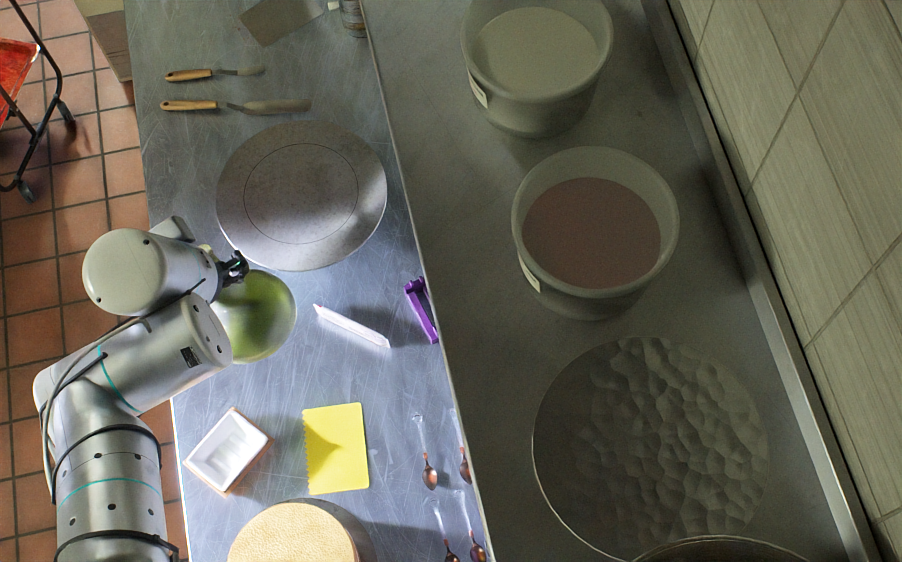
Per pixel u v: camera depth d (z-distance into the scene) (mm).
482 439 920
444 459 1781
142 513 1034
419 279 1872
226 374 1853
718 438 911
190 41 2151
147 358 1168
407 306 1898
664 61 1071
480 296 975
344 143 1911
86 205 3020
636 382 934
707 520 883
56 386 1124
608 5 1109
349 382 1841
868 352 781
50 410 1122
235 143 2048
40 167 3076
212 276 1325
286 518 1647
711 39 964
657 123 1048
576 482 899
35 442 2734
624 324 961
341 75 2108
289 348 1870
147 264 1160
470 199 1018
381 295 1908
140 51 2144
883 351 756
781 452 908
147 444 1120
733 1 893
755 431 913
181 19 2175
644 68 1075
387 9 1114
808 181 821
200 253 1316
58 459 1101
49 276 2930
